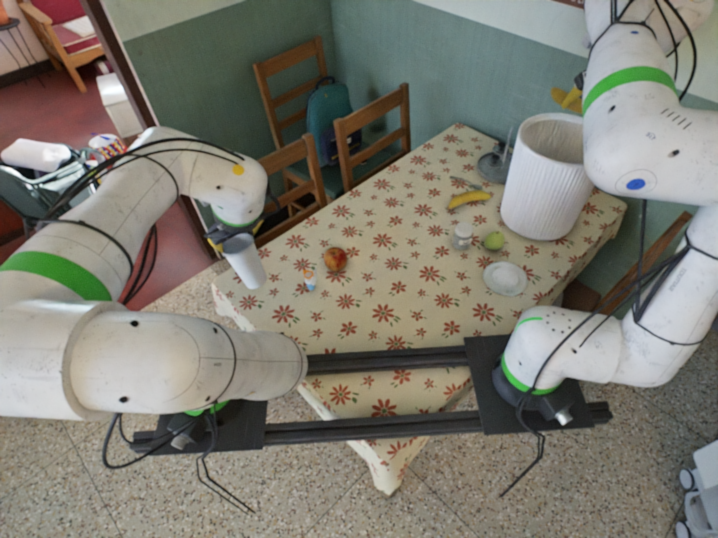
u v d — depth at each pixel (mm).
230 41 1720
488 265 1291
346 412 1017
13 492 1619
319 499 1587
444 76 1725
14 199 1968
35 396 391
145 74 1563
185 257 2368
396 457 954
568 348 795
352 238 1377
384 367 1070
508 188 1325
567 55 1335
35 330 397
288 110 2118
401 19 1716
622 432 1714
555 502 1561
